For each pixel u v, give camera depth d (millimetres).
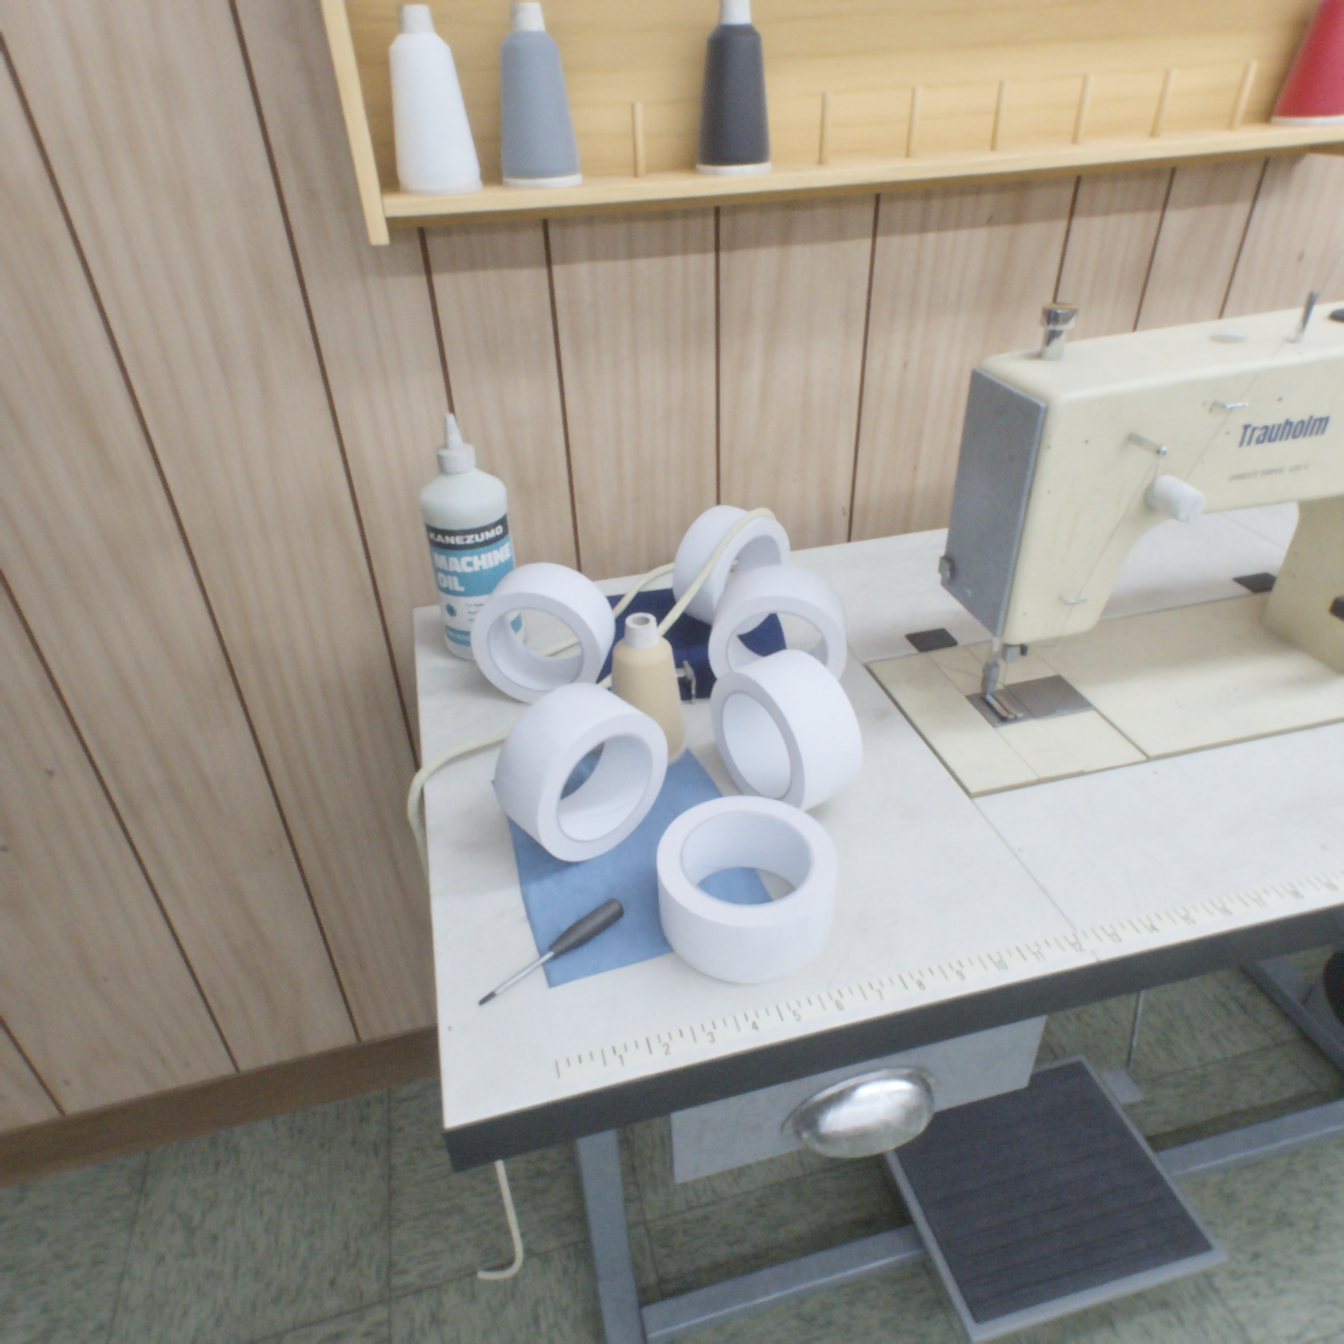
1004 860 623
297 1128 1294
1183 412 601
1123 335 657
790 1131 576
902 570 960
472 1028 529
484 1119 486
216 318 784
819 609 711
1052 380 594
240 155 731
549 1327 1088
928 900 596
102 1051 1176
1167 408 596
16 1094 1177
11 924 1045
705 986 547
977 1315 979
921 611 891
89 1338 1101
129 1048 1185
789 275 884
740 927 522
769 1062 523
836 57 788
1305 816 650
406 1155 1258
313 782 1047
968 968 553
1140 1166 1097
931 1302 1098
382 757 1052
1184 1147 1163
